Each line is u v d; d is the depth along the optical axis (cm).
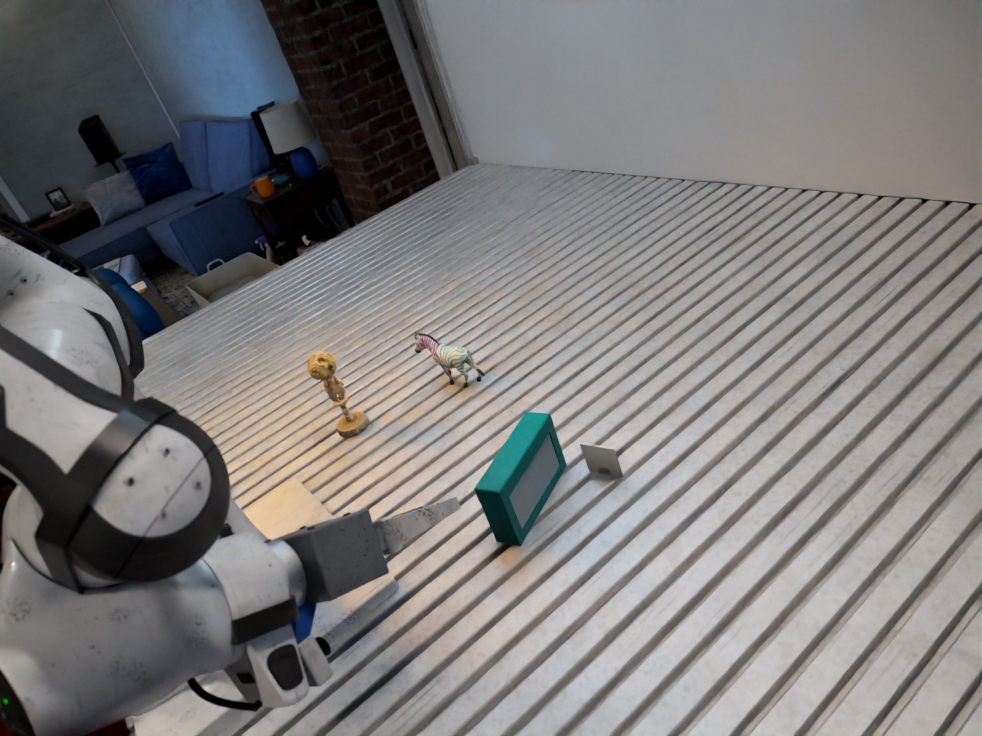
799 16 110.9
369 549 57.1
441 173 370.2
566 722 59.4
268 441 112.2
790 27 112.9
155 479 39.6
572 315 115.3
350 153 349.7
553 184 169.8
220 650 48.8
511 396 101.6
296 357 134.9
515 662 65.6
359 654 72.0
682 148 143.4
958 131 102.1
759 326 97.0
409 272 152.1
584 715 60.5
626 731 58.5
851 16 105.0
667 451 82.4
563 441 89.7
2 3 552.0
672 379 93.3
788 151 125.2
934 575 61.1
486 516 76.9
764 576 65.1
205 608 48.1
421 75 350.8
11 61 565.0
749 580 65.1
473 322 124.0
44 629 42.6
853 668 56.1
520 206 164.4
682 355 98.4
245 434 116.3
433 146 363.2
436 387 109.9
